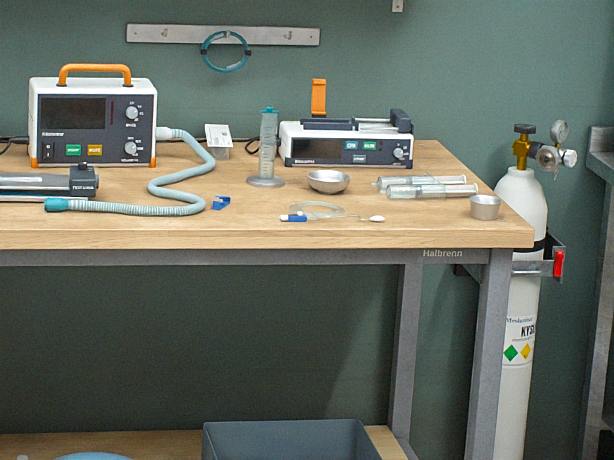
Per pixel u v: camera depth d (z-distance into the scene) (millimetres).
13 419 3988
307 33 3859
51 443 3913
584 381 4167
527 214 3905
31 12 3748
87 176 3332
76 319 3951
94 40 3789
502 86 3988
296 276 4020
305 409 4114
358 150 3688
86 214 3257
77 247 3174
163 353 4011
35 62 3779
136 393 4026
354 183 3579
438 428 4191
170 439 3970
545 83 4005
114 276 3941
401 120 3700
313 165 3684
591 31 3992
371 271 4051
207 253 3263
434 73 3950
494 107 3998
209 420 4077
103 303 3953
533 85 4001
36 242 3157
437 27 3922
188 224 3230
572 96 4026
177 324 3999
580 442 4190
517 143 3924
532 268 3930
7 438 3927
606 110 4050
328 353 4086
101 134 3568
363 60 3912
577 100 4031
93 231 3171
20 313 3924
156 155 3714
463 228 3304
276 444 3821
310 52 3884
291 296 4031
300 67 3889
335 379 4107
